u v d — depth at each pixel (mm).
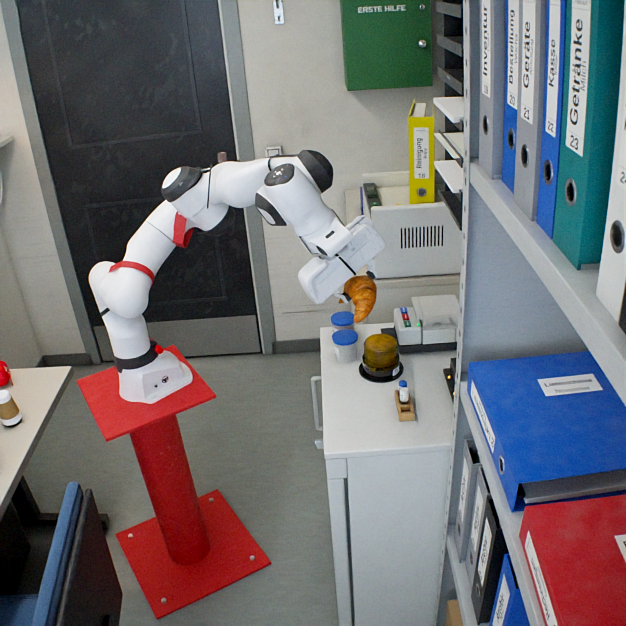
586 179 590
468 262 1117
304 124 2724
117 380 1881
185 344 3311
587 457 899
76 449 2759
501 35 806
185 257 3060
